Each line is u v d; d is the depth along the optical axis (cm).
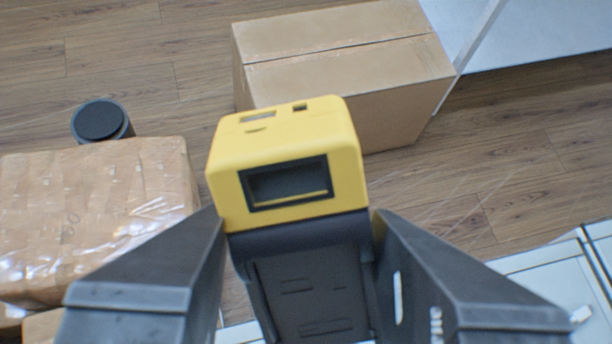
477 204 166.5
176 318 9.7
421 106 149.1
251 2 198.9
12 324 123.0
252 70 131.7
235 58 144.2
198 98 175.9
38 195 115.1
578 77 196.5
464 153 175.3
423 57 139.0
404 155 172.7
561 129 184.0
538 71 196.0
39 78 173.8
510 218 165.2
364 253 16.6
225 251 17.4
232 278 148.0
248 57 133.1
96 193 115.5
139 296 9.8
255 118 17.9
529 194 170.1
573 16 179.7
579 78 196.3
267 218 16.1
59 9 188.8
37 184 116.9
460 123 181.0
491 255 158.6
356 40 139.1
